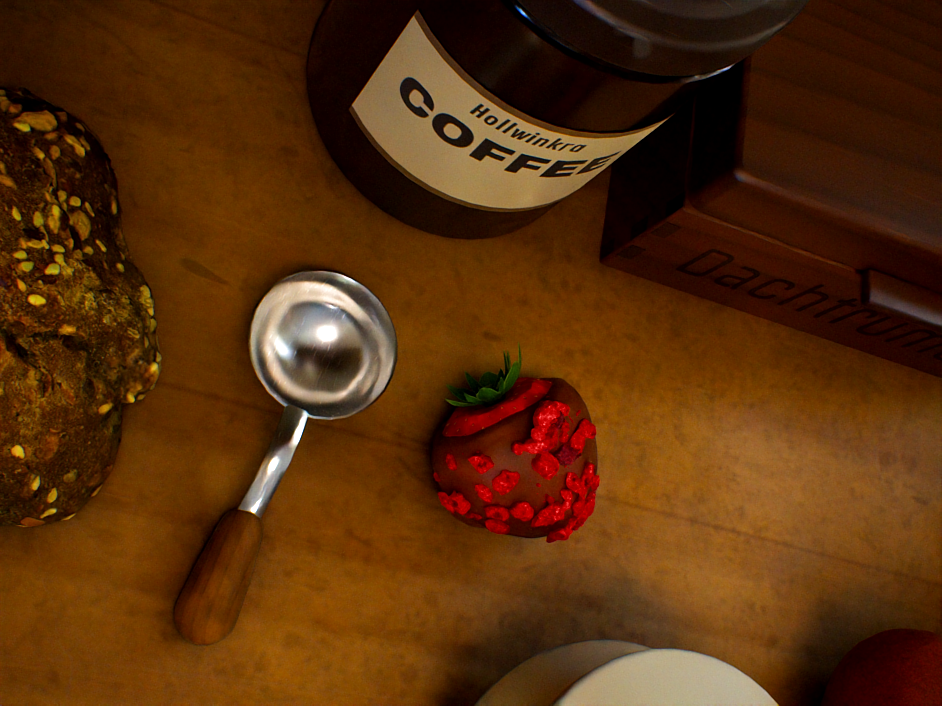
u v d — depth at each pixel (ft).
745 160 1.030
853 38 1.121
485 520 1.050
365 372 1.077
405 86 0.971
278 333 1.065
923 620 1.295
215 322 1.058
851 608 1.261
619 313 1.234
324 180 1.136
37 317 0.888
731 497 1.234
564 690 0.892
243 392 1.053
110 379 0.956
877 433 1.334
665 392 1.233
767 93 1.059
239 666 0.994
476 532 1.109
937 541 1.331
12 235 0.894
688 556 1.196
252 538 0.985
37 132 0.949
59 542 0.961
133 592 0.974
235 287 1.074
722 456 1.242
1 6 1.051
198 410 1.033
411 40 0.929
